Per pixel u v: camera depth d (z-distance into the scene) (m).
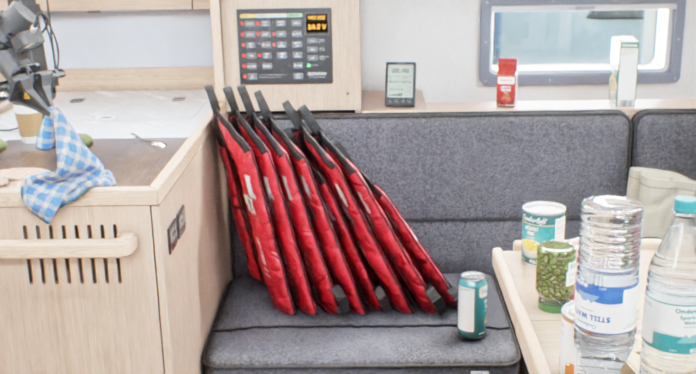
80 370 1.888
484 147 2.557
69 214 1.793
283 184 2.194
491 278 2.577
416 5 2.912
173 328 1.895
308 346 2.175
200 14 2.910
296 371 2.144
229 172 2.386
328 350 2.161
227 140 2.206
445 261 2.632
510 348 2.163
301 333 2.233
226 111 2.621
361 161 2.569
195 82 2.869
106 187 1.786
